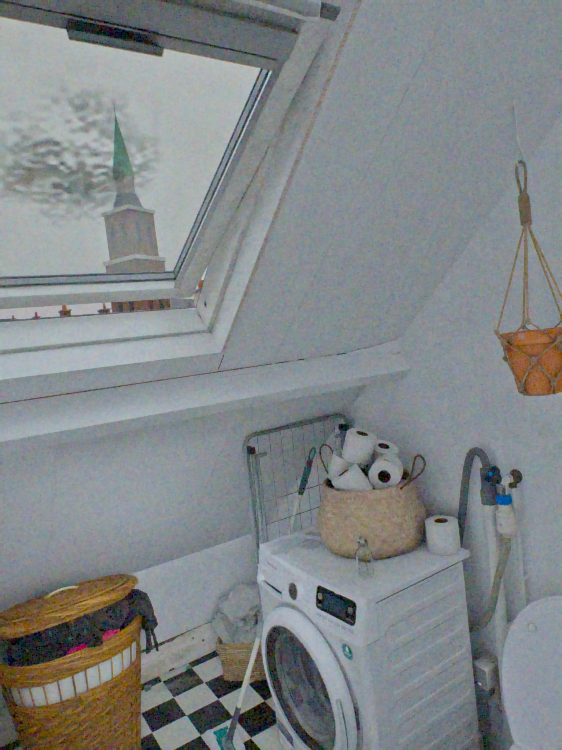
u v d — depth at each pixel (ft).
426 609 5.153
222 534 9.045
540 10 3.408
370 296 5.208
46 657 6.084
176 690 8.127
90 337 4.358
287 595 5.638
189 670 8.607
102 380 4.389
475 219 4.968
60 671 5.897
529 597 5.210
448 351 5.651
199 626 9.183
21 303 4.208
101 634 5.971
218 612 8.619
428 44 3.242
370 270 4.861
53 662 5.849
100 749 6.294
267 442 6.863
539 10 3.404
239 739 6.847
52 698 5.960
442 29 3.200
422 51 3.263
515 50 3.579
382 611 4.839
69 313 110.310
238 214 4.110
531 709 4.452
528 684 4.509
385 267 4.930
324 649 5.055
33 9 2.316
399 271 5.088
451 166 4.227
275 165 3.679
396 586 4.926
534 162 4.572
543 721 4.358
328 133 3.439
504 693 4.634
